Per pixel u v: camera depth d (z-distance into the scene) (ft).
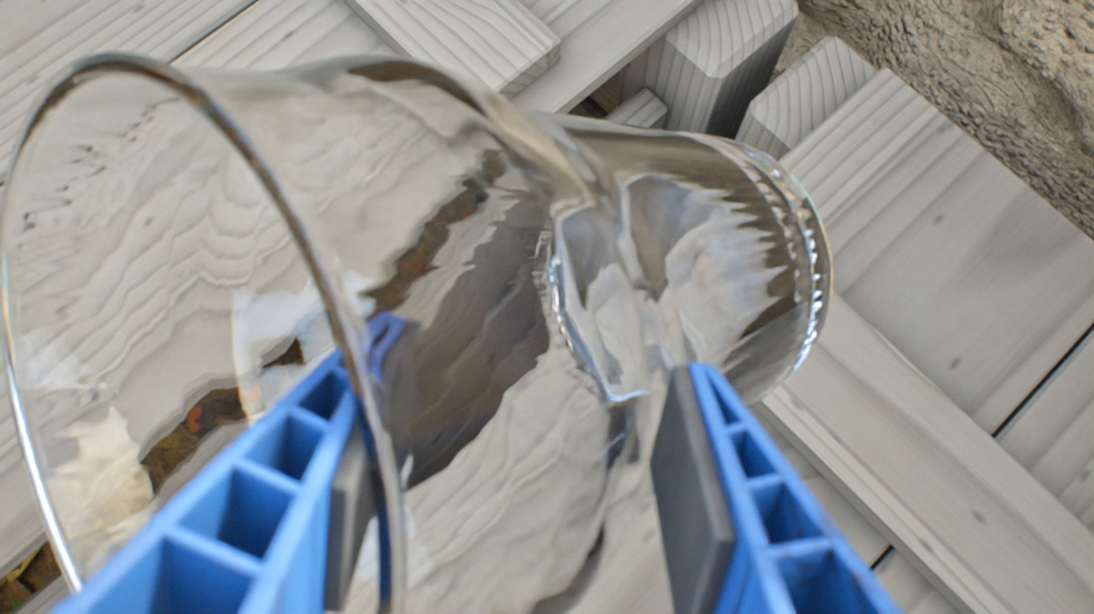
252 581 0.193
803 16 2.090
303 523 0.211
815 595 0.245
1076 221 1.783
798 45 2.115
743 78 1.575
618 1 1.447
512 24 1.364
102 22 1.440
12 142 1.370
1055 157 1.704
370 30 1.431
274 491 0.225
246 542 0.237
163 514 0.206
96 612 0.179
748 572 0.230
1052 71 1.513
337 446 0.245
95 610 0.178
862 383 1.181
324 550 0.245
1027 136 1.723
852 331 1.204
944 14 1.722
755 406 1.218
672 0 1.447
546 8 1.443
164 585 0.206
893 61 1.902
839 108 1.385
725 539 0.242
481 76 1.335
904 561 1.164
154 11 1.446
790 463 1.206
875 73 1.462
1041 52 1.502
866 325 1.207
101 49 1.423
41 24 1.440
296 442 0.260
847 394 1.177
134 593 0.193
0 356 1.260
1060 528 1.119
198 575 0.200
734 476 0.263
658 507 0.323
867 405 1.172
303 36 1.428
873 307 1.277
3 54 1.422
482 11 1.372
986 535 1.117
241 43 1.425
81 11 1.447
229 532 0.236
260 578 0.191
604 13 1.439
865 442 1.156
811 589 0.243
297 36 1.429
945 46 1.754
